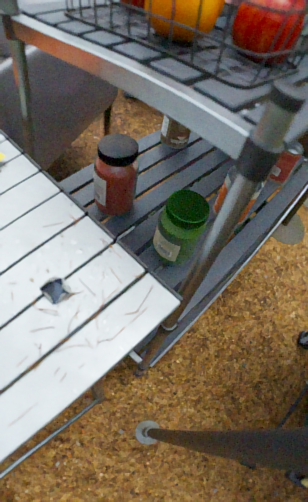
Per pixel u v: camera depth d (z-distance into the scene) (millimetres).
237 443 231
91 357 275
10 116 664
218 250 301
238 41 264
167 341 882
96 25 278
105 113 1340
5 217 344
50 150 926
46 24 290
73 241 339
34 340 274
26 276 308
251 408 933
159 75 230
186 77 228
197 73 236
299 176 789
